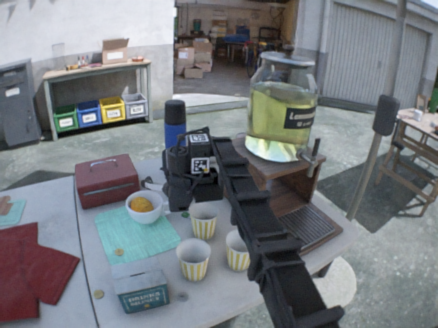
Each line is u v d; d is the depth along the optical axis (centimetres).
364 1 377.4
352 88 482.6
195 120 343.8
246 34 770.9
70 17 253.7
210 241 67.3
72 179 87.5
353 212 104.5
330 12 402.8
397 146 80.1
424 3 326.9
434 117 207.2
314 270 61.3
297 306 19.8
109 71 274.6
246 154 71.1
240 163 41.5
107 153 256.1
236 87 514.6
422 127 168.5
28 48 243.1
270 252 25.1
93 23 272.7
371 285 127.8
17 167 220.8
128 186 78.2
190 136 47.0
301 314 19.0
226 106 403.0
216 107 396.0
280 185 89.1
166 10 309.6
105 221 70.4
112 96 331.9
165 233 68.6
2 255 50.9
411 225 172.7
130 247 63.0
